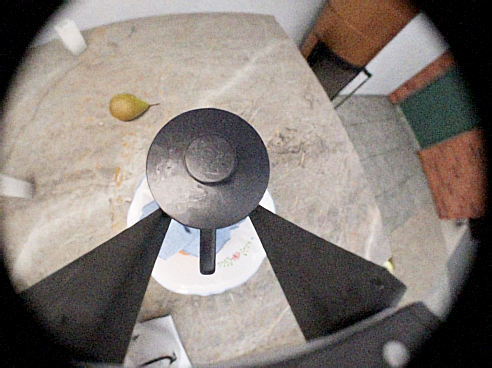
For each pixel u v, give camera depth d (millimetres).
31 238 285
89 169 361
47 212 311
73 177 347
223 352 316
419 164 1912
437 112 1578
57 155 349
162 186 99
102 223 339
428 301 1384
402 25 480
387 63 1356
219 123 110
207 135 83
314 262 61
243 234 362
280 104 530
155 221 92
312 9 741
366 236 471
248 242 351
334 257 63
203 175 80
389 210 1551
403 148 1893
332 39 676
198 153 81
